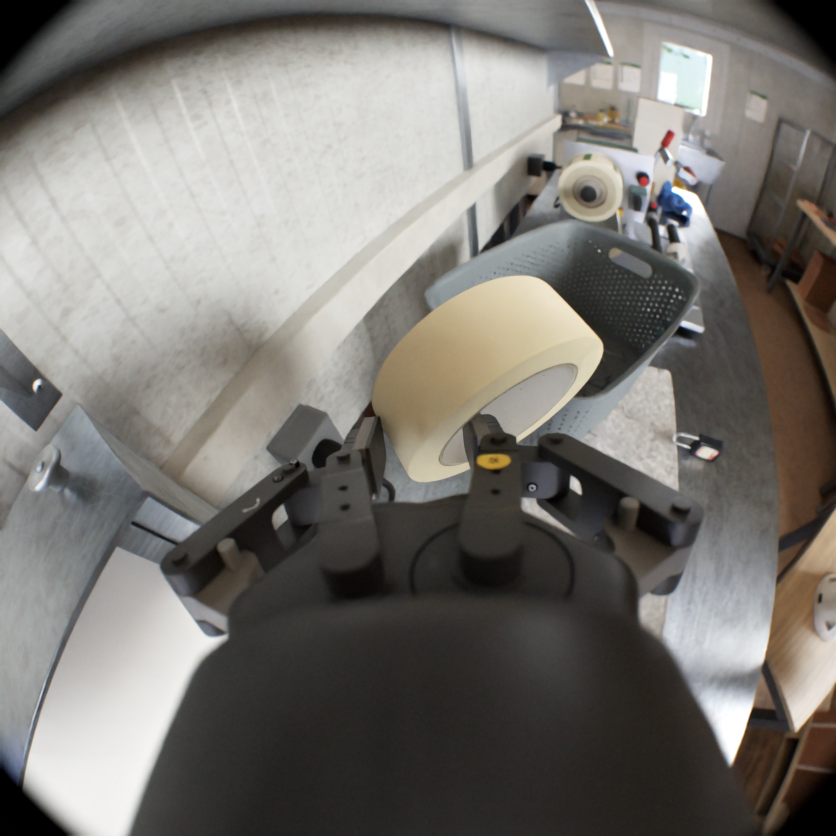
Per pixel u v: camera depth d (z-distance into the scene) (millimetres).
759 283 2033
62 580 64
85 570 66
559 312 126
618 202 607
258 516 88
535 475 108
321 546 61
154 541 89
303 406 420
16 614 55
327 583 58
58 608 58
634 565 62
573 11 219
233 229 260
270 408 338
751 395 499
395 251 447
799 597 358
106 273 173
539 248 512
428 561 66
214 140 200
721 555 363
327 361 452
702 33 1085
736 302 655
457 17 298
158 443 259
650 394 534
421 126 434
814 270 1406
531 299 125
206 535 77
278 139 253
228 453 301
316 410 412
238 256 277
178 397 268
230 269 274
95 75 86
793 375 1469
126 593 85
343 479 90
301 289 366
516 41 590
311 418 406
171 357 250
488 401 127
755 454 433
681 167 473
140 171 161
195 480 271
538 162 969
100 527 74
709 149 1914
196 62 143
